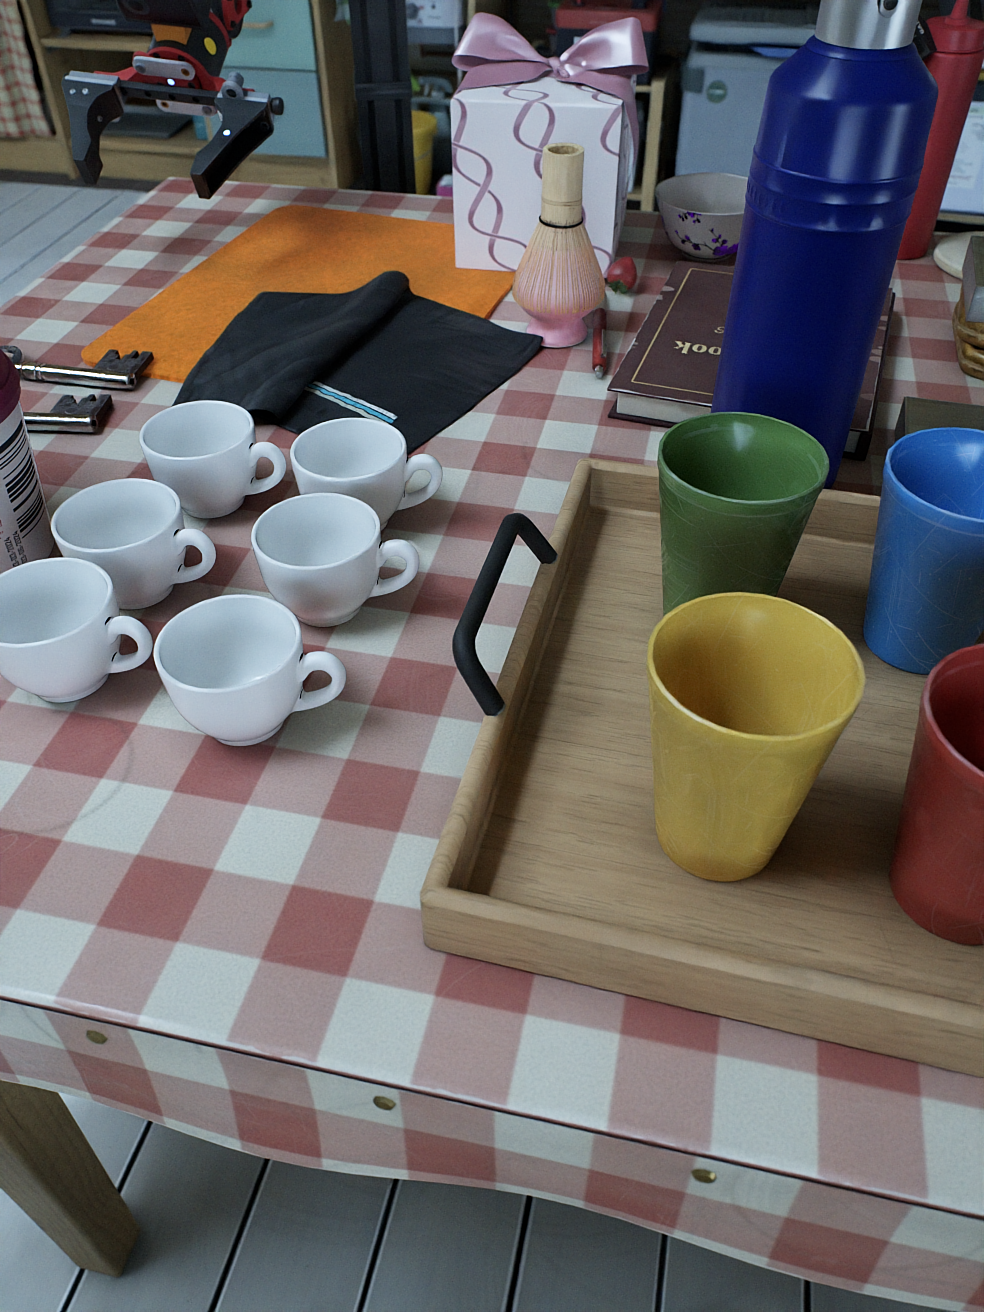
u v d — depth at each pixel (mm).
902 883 398
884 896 411
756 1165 344
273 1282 983
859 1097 358
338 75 2941
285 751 478
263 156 3060
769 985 357
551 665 510
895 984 383
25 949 404
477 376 732
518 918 373
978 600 461
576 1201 401
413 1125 383
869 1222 351
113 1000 388
